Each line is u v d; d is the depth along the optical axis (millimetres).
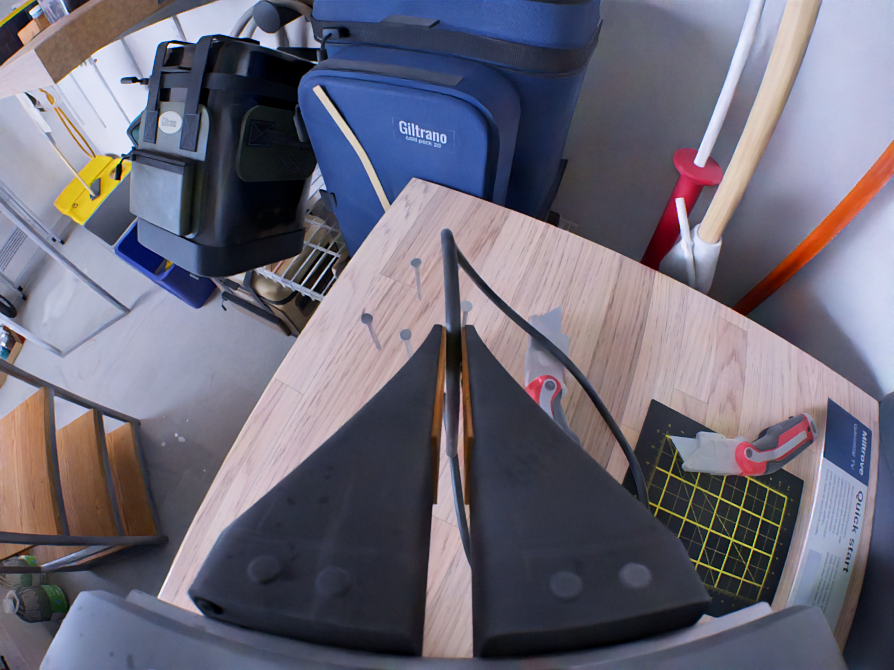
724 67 346
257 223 530
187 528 973
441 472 234
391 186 378
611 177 620
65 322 1306
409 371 106
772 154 402
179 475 1047
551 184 489
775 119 179
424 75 261
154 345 1252
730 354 266
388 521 53
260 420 248
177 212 427
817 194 395
